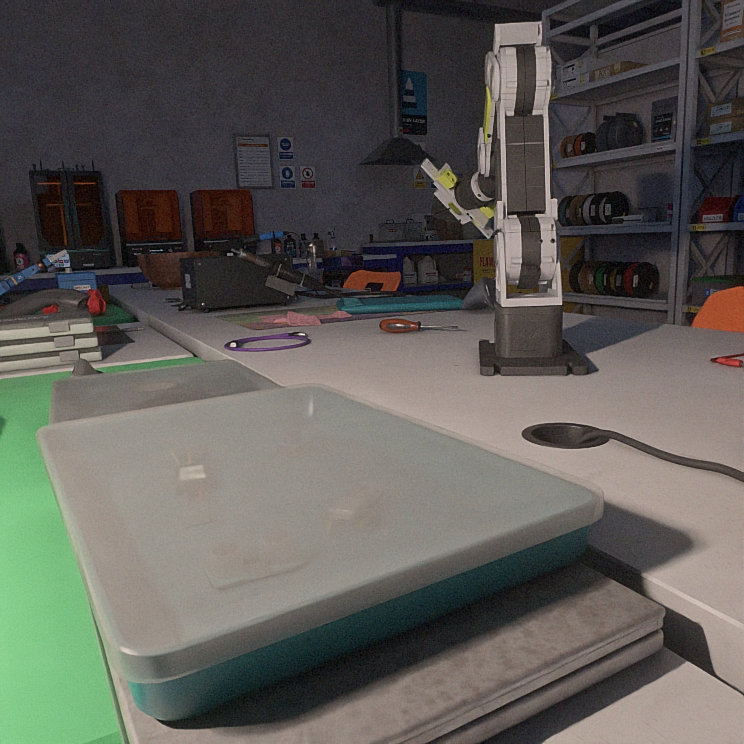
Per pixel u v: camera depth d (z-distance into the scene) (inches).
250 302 67.07
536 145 33.46
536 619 10.87
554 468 18.34
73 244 181.07
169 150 210.52
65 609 13.46
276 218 231.04
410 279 235.85
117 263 209.04
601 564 13.46
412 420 23.78
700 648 11.51
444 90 253.59
